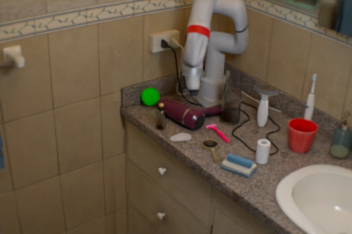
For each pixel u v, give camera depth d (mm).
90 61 1876
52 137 1913
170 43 2027
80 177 2081
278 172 1665
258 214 1497
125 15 1882
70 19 1748
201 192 1764
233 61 2250
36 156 1903
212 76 2080
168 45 1973
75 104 1915
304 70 1919
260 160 1700
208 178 1666
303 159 1740
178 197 1905
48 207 2042
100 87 1954
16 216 1958
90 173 2105
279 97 2044
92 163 2089
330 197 1686
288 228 1411
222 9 1842
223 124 1947
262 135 1881
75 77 1865
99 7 1799
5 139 1790
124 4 1858
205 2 1773
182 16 2053
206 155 1746
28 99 1780
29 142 1858
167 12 1997
